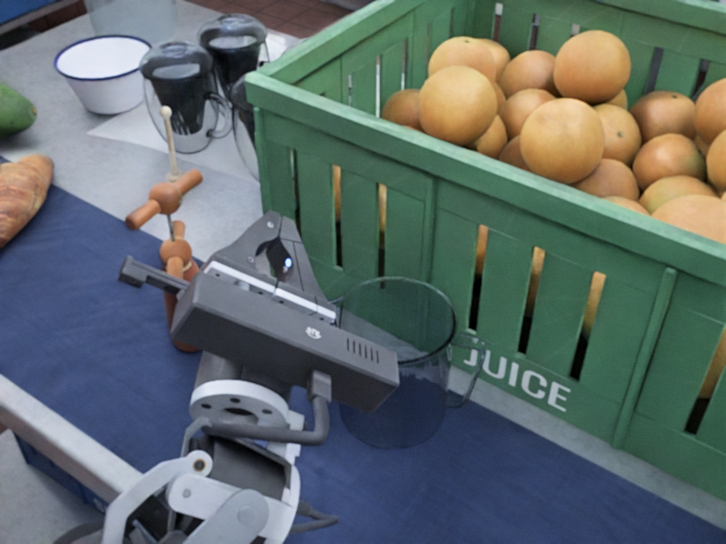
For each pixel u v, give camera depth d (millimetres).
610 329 610
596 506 632
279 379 455
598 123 704
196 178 674
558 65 820
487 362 712
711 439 610
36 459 1378
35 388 723
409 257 698
